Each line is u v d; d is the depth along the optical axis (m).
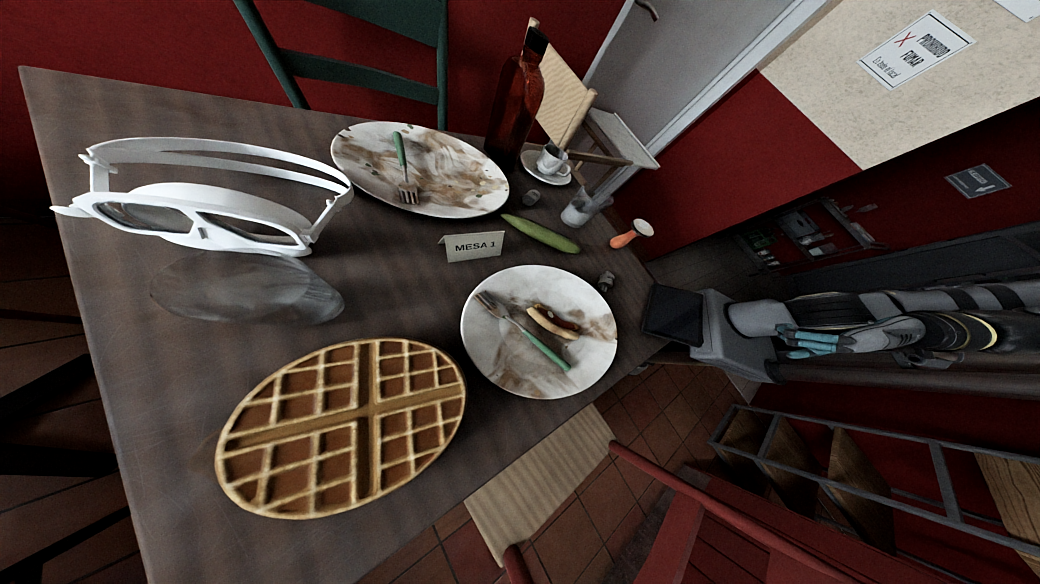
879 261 2.397
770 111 1.029
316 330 0.220
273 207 0.198
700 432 1.312
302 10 0.437
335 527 0.174
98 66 0.422
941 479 0.789
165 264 0.196
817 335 0.267
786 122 1.006
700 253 2.407
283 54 0.431
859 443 1.232
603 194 1.798
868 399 1.329
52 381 0.512
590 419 0.592
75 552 0.459
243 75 0.495
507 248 0.369
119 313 0.174
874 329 0.248
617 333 0.391
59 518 0.466
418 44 0.541
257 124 0.283
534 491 0.470
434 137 0.385
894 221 2.081
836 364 0.525
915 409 1.174
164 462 0.155
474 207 0.357
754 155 1.123
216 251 0.214
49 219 0.631
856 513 0.878
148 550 0.140
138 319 0.177
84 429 0.519
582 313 0.366
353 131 0.316
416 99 0.594
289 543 0.162
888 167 2.002
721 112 1.155
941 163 1.818
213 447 0.166
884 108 0.820
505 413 0.260
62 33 0.379
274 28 0.447
